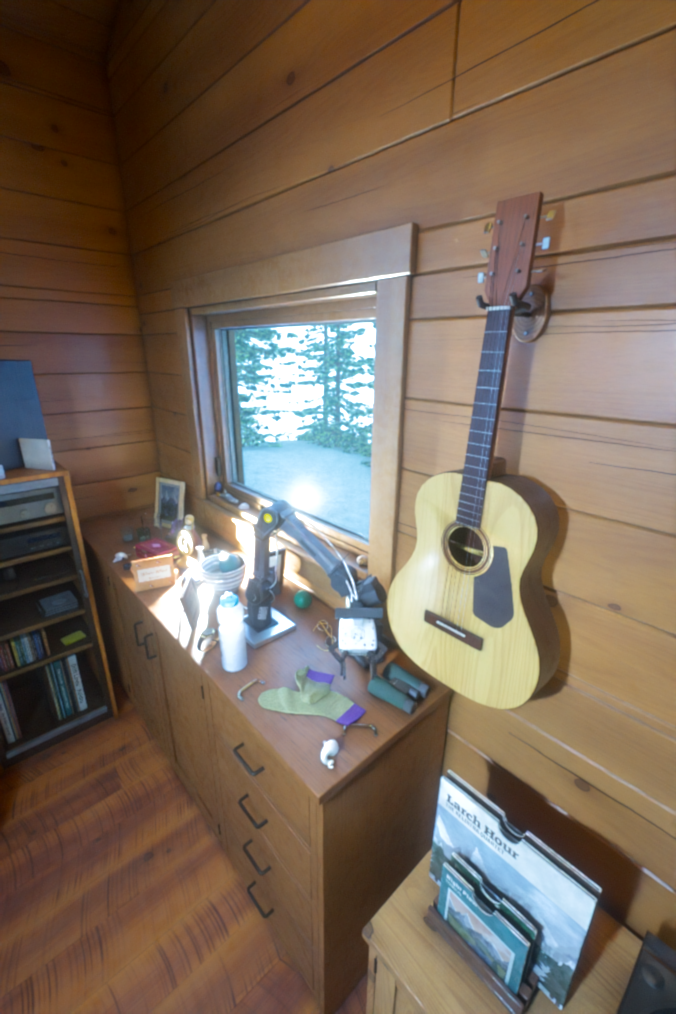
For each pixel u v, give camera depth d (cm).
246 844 132.6
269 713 112.1
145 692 202.3
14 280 193.7
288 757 100.0
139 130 187.0
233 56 133.8
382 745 103.6
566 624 95.5
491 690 93.0
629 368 76.7
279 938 135.7
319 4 107.1
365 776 103.8
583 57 72.0
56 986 131.4
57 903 151.0
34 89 182.8
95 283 214.0
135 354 234.0
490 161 86.2
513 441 95.2
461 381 101.2
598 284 77.4
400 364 110.6
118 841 170.2
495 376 80.4
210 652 134.6
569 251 79.9
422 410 111.0
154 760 203.9
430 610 101.8
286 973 134.5
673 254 69.2
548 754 106.2
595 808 100.2
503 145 83.8
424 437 112.4
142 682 202.3
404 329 107.6
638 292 73.5
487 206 88.5
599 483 84.4
